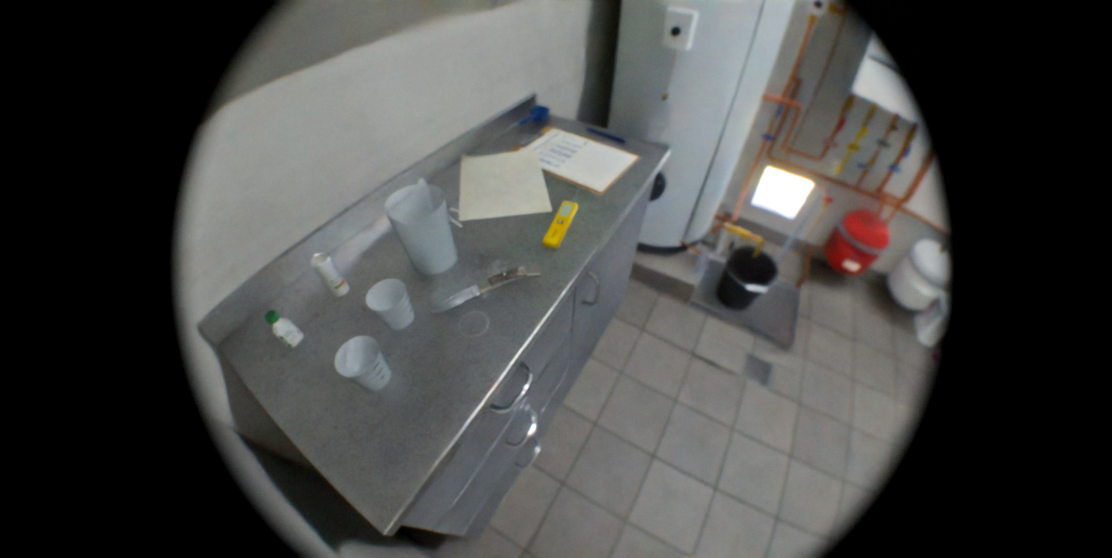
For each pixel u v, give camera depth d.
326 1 0.490
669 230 1.595
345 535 0.624
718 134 1.240
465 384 0.514
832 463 1.183
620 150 0.988
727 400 1.376
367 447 0.445
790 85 1.409
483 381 0.518
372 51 0.610
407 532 1.008
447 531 0.666
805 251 1.952
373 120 0.680
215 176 0.455
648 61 1.138
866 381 1.414
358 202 0.715
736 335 1.589
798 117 1.409
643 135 1.323
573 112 1.444
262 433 0.691
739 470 1.190
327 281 0.583
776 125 1.621
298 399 0.483
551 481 1.171
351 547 0.585
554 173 0.900
